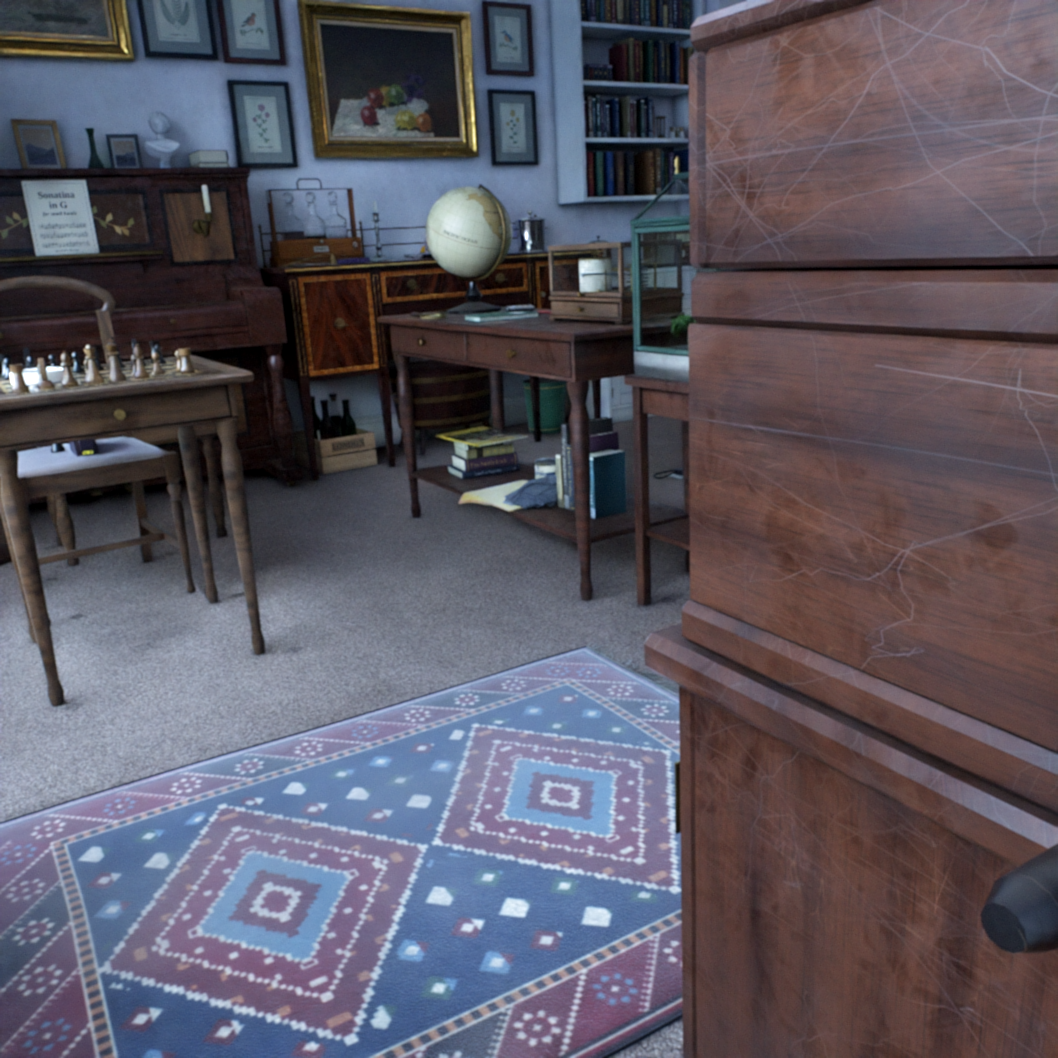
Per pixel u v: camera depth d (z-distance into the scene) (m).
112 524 3.780
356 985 1.319
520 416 5.417
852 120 0.385
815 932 0.510
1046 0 0.314
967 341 0.362
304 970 1.352
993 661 0.378
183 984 1.339
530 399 5.065
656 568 2.935
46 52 3.864
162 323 3.770
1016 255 0.339
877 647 0.427
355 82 4.550
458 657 2.374
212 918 1.470
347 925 1.438
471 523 3.523
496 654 2.380
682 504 3.621
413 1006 1.277
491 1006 1.270
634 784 1.768
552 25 5.004
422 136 4.776
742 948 0.568
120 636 2.629
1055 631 0.353
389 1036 1.231
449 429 5.203
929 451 0.384
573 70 4.927
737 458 0.480
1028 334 0.341
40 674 2.410
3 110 3.873
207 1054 1.218
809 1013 0.527
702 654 0.526
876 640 0.427
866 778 0.430
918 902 0.445
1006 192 0.337
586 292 2.701
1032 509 0.352
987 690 0.383
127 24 3.988
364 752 1.936
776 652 0.476
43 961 1.399
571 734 1.961
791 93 0.408
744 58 0.427
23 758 1.998
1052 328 0.333
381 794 1.780
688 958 0.624
